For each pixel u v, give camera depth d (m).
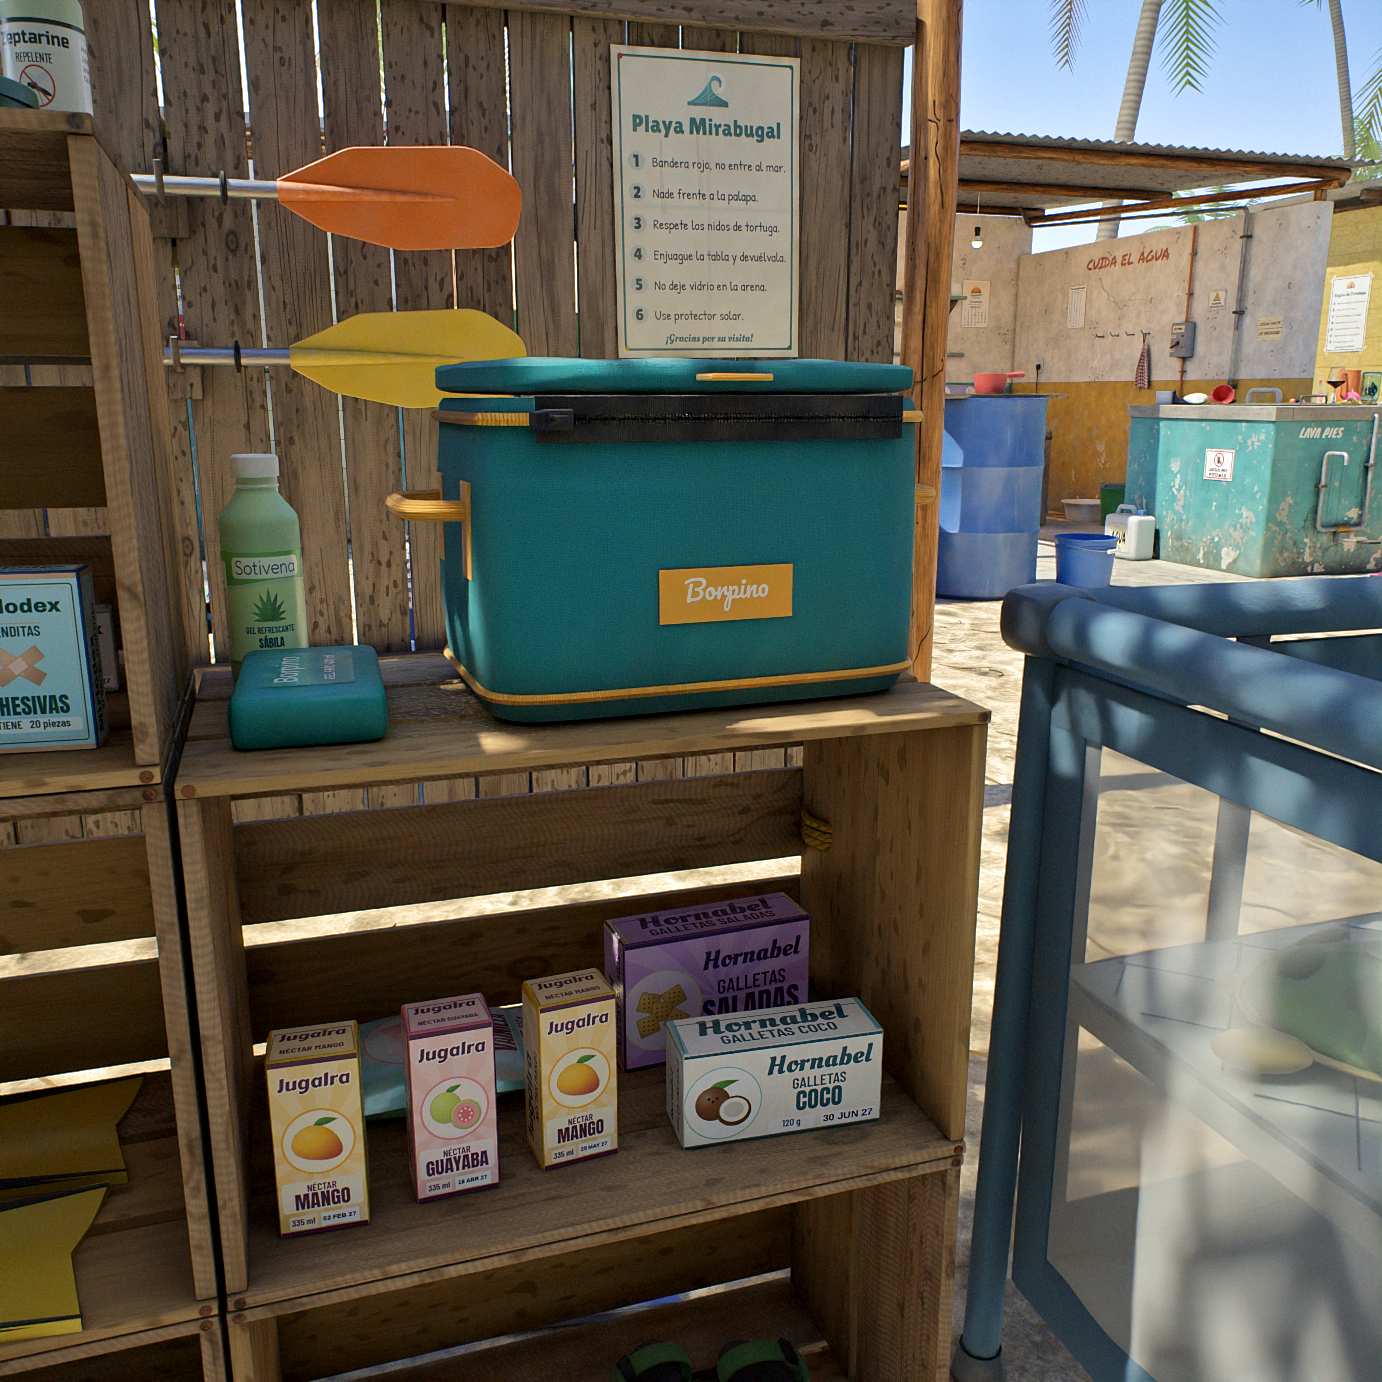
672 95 2.311
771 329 2.474
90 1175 0.827
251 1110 0.896
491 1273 1.107
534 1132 0.857
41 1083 1.658
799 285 2.479
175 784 0.652
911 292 2.535
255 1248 0.770
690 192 2.362
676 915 0.995
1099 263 8.981
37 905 0.914
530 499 0.721
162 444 0.801
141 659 0.635
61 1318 0.699
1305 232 7.188
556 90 2.252
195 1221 0.712
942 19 2.394
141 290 0.742
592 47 2.255
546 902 2.254
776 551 0.777
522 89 2.233
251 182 2.033
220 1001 0.695
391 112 2.173
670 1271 1.169
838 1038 0.879
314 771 0.674
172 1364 1.029
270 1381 0.911
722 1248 1.182
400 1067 0.896
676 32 2.295
